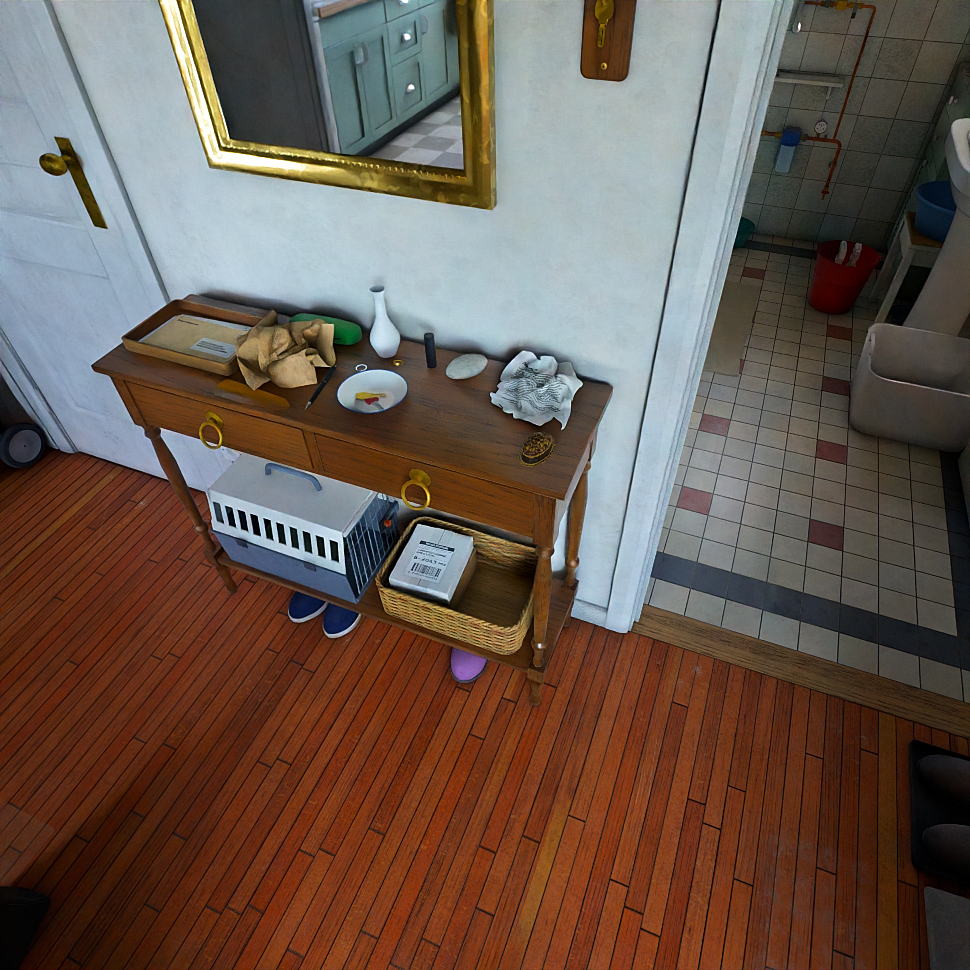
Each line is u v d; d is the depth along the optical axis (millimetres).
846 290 2779
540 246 1122
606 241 1071
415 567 1575
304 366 1247
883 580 1887
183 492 1589
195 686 1691
